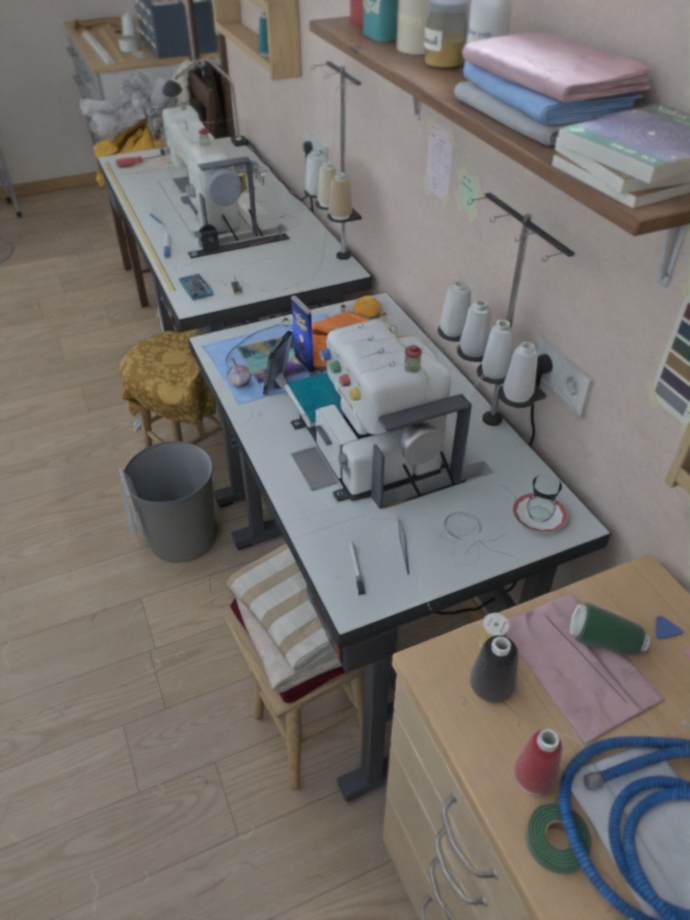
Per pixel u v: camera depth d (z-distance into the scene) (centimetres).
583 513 141.5
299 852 167.9
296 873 164.7
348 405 140.0
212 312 194.6
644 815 96.6
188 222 233.1
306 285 204.5
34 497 250.3
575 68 100.2
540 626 117.7
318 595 127.5
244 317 199.6
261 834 170.8
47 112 407.8
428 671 112.1
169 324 297.7
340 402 156.4
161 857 167.2
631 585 124.0
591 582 124.5
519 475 149.1
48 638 209.5
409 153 174.4
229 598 219.6
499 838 94.6
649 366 120.4
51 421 279.6
